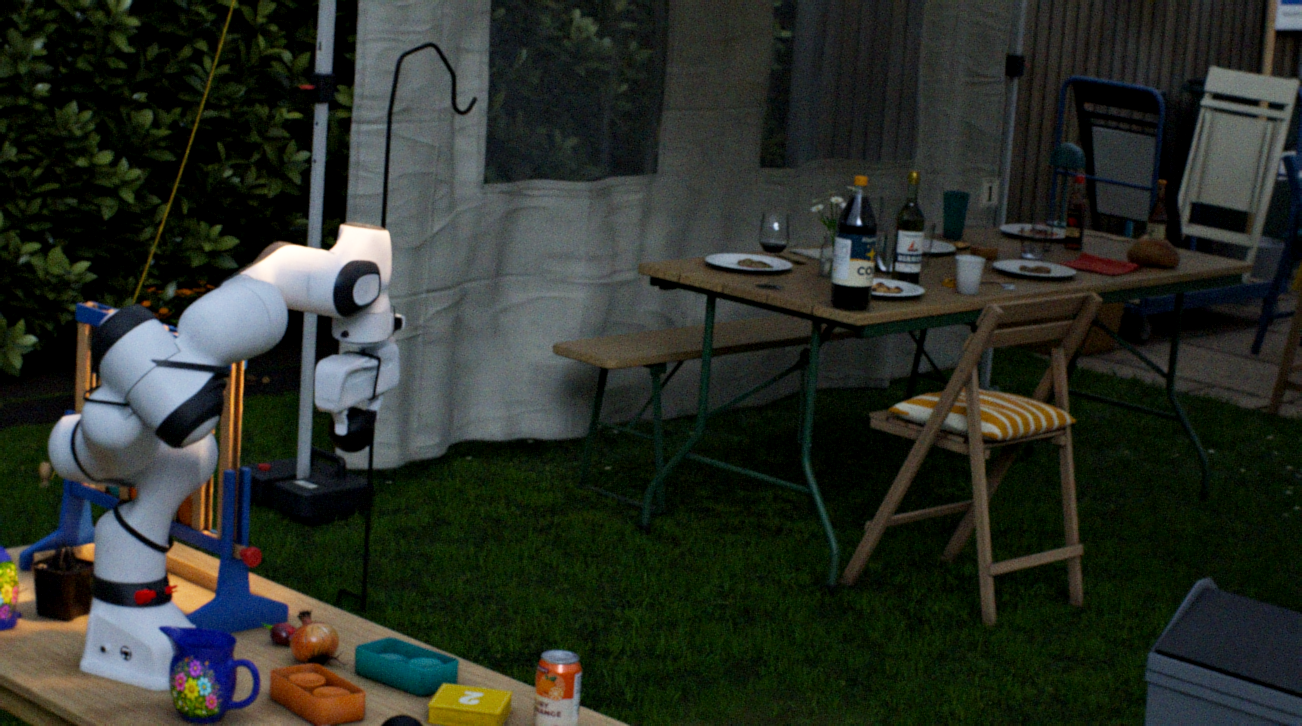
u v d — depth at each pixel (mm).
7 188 8584
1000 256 7737
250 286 3863
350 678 4162
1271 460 8726
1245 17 12899
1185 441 8917
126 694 4004
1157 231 7924
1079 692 6213
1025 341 6808
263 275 4059
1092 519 7768
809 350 7163
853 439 8620
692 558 7148
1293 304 11750
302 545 6984
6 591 4230
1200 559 7467
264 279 4062
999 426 6685
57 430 4057
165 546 4119
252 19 9110
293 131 9273
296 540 7042
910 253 7136
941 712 6023
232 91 8910
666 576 6966
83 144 8542
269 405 8449
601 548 7181
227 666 3895
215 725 3906
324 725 3934
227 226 9233
